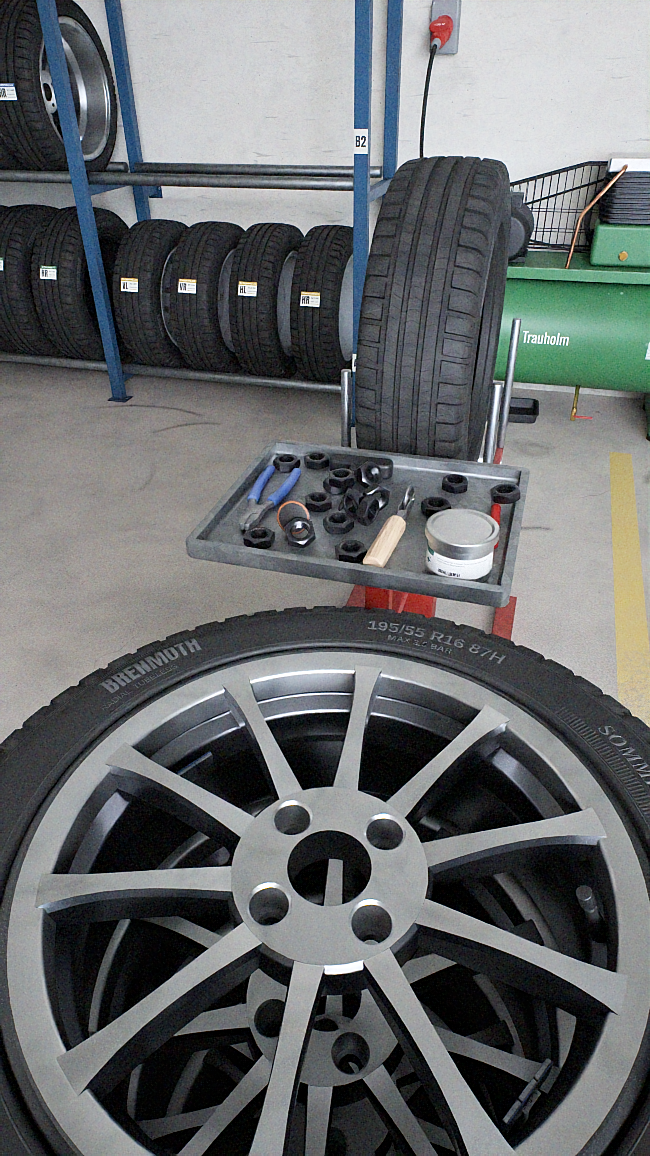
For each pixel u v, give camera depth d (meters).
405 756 0.719
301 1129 0.721
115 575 2.165
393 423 1.156
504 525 0.963
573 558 2.201
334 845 0.555
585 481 2.604
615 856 0.507
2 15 2.602
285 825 0.579
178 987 0.443
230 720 0.671
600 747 0.580
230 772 0.716
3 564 2.222
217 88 3.039
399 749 0.715
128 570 2.185
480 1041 0.769
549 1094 0.430
